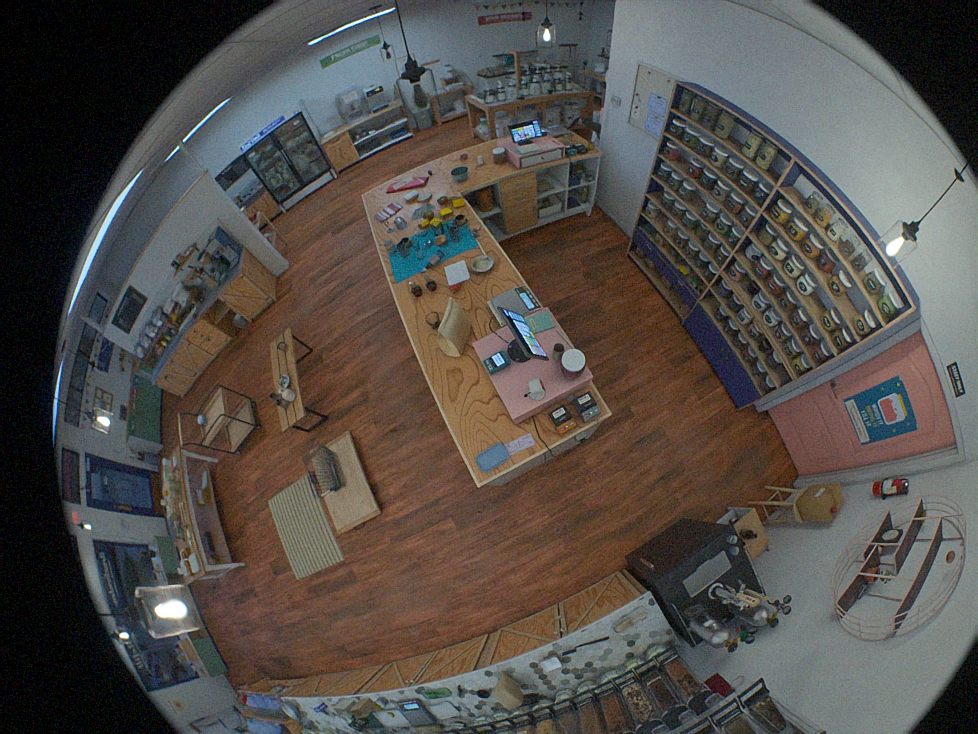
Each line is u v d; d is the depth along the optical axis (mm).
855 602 797
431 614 2324
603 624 1629
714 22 528
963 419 538
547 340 1695
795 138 904
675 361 2885
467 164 2353
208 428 2132
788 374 2105
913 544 677
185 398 2870
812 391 2048
